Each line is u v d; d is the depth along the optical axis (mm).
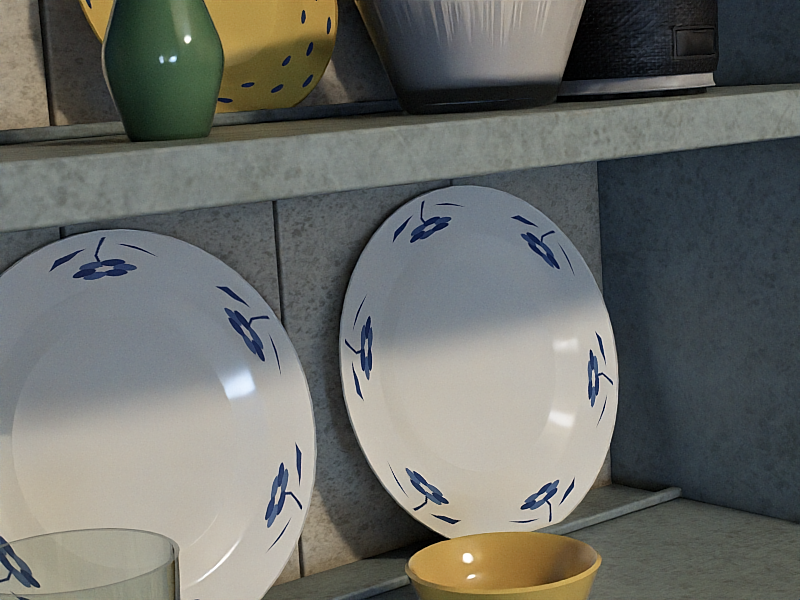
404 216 862
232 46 762
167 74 577
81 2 709
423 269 873
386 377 846
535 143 632
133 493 751
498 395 896
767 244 877
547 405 918
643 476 974
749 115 714
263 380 795
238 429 790
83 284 743
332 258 845
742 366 903
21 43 725
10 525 706
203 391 781
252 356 793
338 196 844
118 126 695
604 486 986
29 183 497
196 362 781
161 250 769
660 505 936
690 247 920
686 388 937
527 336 916
